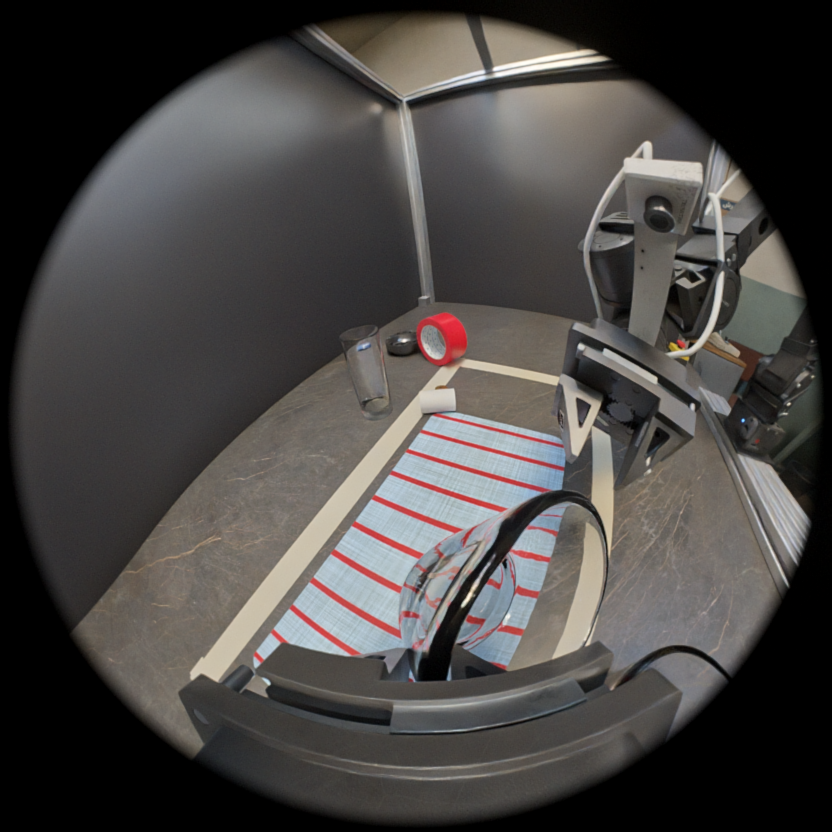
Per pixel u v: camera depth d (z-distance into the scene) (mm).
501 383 485
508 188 568
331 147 347
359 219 565
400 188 649
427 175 643
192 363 321
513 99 272
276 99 151
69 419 103
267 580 224
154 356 242
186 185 150
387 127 435
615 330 120
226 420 417
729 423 215
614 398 124
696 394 78
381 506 303
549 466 315
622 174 56
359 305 693
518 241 698
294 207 381
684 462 251
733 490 162
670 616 103
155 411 264
